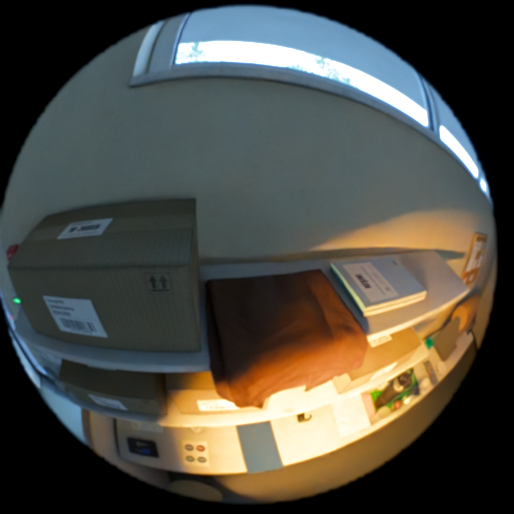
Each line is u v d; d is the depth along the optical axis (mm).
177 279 238
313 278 446
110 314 251
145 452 549
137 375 439
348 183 472
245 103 353
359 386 549
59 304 228
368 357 544
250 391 287
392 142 427
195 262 332
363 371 505
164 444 627
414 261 564
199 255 502
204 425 457
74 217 321
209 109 349
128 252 237
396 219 550
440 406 1048
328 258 572
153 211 339
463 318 839
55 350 246
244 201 457
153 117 335
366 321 371
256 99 351
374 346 576
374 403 796
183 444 649
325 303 398
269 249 526
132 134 342
